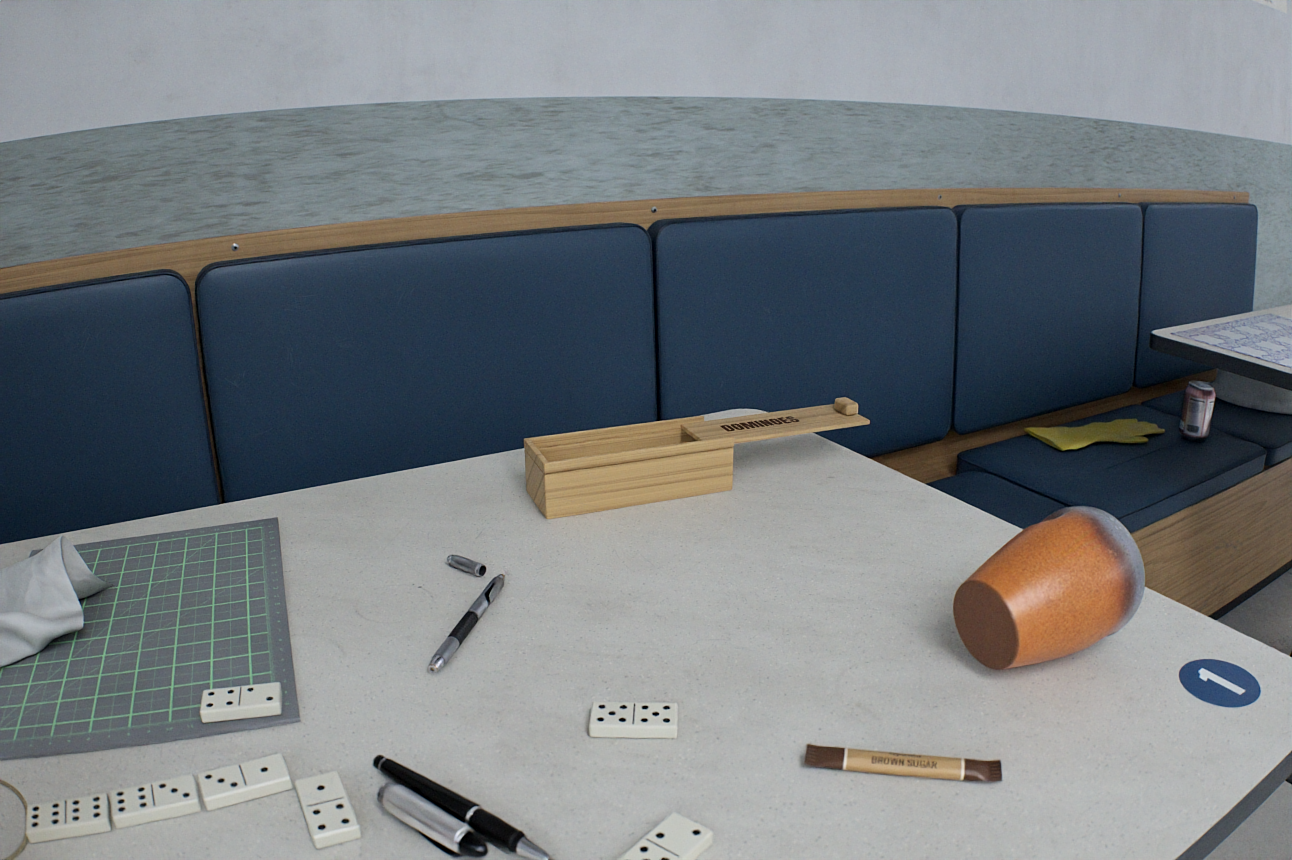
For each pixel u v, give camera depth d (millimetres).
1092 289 1904
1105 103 1874
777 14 1422
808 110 1500
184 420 1097
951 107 1652
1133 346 2028
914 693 541
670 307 1406
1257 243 2384
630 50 1321
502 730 513
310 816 426
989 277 1730
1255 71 2190
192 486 1116
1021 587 527
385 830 432
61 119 976
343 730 508
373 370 1205
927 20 1572
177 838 411
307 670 564
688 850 412
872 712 525
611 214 1366
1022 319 1803
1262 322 1545
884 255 1589
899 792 458
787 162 1507
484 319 1267
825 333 1559
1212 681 526
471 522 778
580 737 508
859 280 1572
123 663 551
